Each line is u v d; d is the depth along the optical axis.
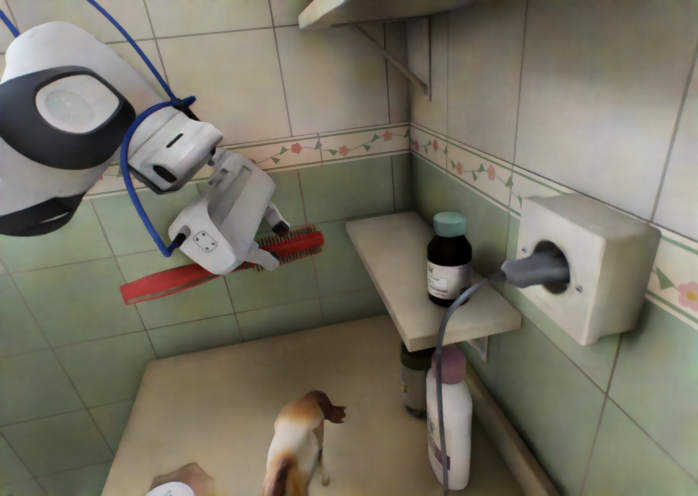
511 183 0.389
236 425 0.576
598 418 0.331
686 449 0.255
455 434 0.418
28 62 0.347
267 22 0.541
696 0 0.200
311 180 0.648
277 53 0.559
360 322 0.765
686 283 0.233
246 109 0.582
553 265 0.277
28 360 0.685
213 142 0.396
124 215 0.613
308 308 0.754
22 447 0.760
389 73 0.601
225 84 0.563
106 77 0.384
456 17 0.434
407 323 0.418
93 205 0.597
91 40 0.390
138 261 0.648
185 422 0.589
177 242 0.382
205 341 0.740
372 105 0.616
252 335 0.755
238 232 0.441
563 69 0.296
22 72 0.338
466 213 0.500
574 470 0.378
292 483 0.364
